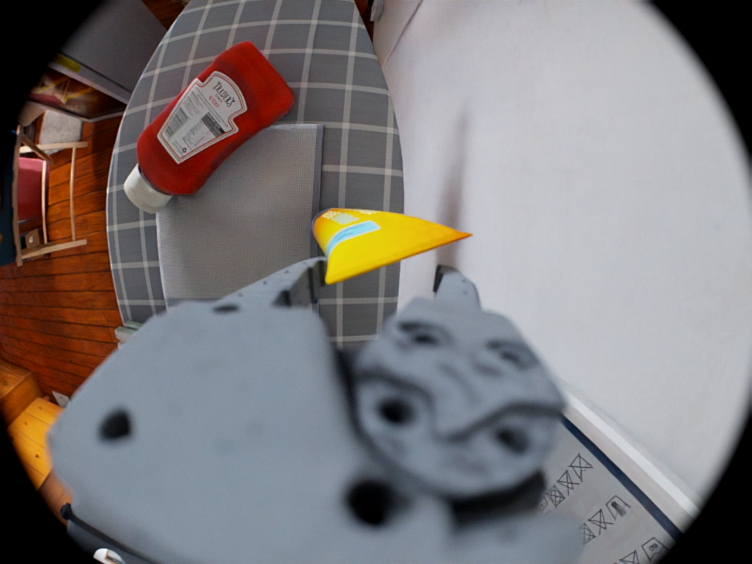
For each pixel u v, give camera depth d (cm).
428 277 37.6
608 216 10.4
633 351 8.7
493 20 14.7
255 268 22.7
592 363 11.5
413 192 42.4
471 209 25.6
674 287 6.4
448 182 30.1
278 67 17.4
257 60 12.6
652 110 5.5
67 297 76.7
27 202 39.7
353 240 8.8
